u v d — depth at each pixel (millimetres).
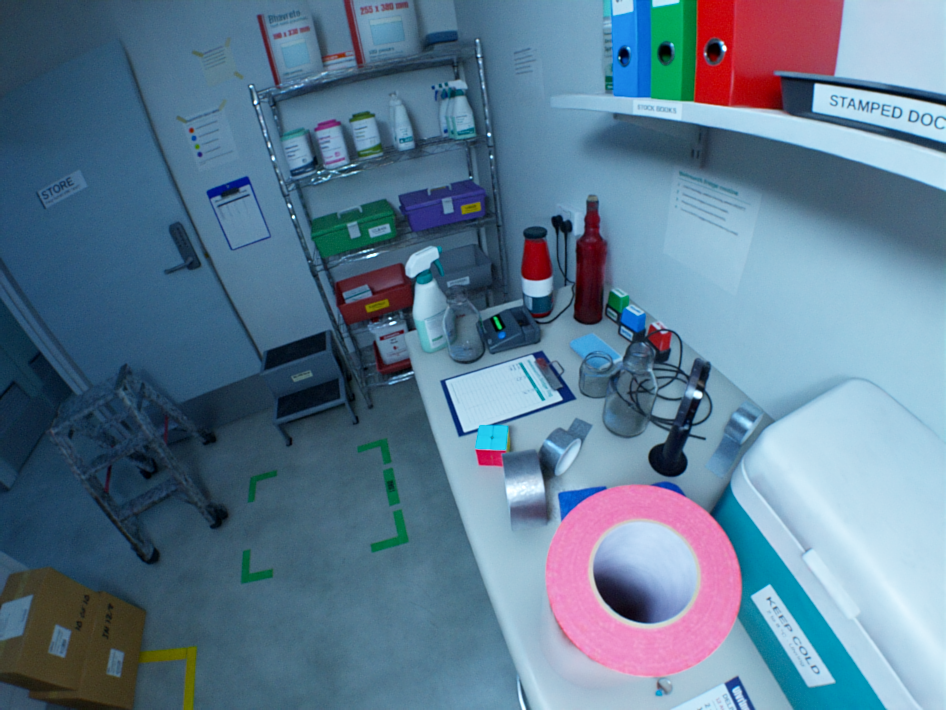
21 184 955
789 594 257
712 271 633
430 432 1805
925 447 225
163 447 1312
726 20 239
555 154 1055
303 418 1992
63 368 1423
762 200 477
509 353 832
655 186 709
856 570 186
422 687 925
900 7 185
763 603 294
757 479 296
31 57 810
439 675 953
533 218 1369
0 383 1823
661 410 637
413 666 982
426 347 860
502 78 1188
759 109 284
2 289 1094
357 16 1082
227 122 1321
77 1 784
